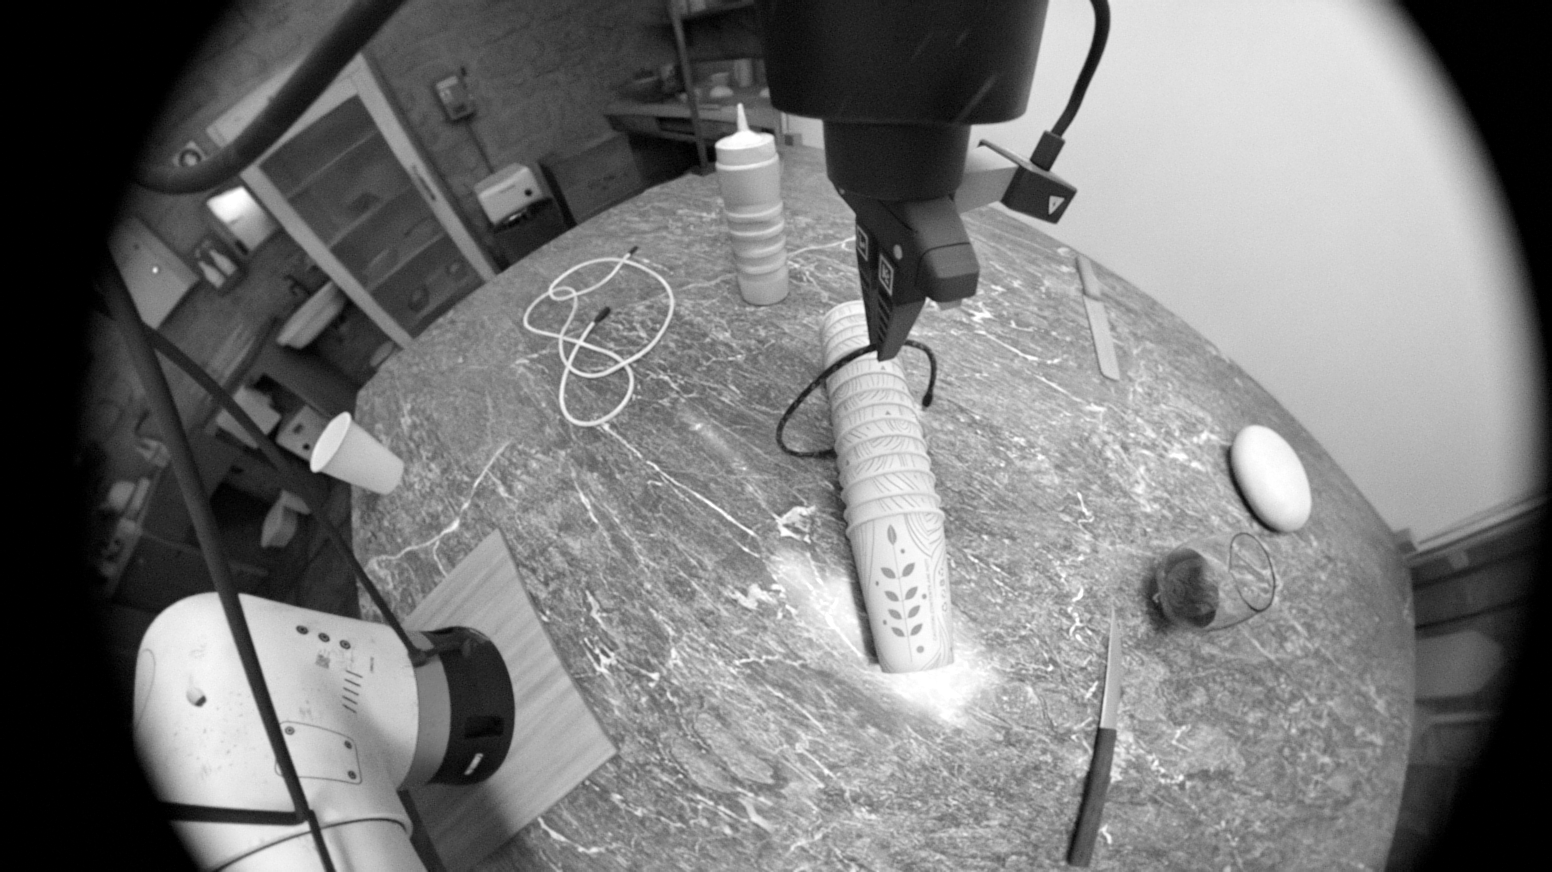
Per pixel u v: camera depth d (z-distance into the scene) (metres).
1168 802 0.170
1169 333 0.456
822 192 0.658
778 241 0.396
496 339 0.478
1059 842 0.174
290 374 0.892
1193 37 0.191
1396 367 0.182
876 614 0.233
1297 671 0.194
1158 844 0.152
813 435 0.367
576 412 0.393
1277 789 0.139
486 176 1.465
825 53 0.069
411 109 0.901
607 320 0.474
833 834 0.197
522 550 0.310
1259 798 0.142
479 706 0.196
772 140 0.299
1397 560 0.212
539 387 0.417
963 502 0.328
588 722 0.227
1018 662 0.255
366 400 0.440
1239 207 0.295
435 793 0.173
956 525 0.317
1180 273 0.435
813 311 0.461
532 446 0.371
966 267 0.118
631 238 0.598
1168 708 0.214
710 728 0.239
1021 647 0.261
